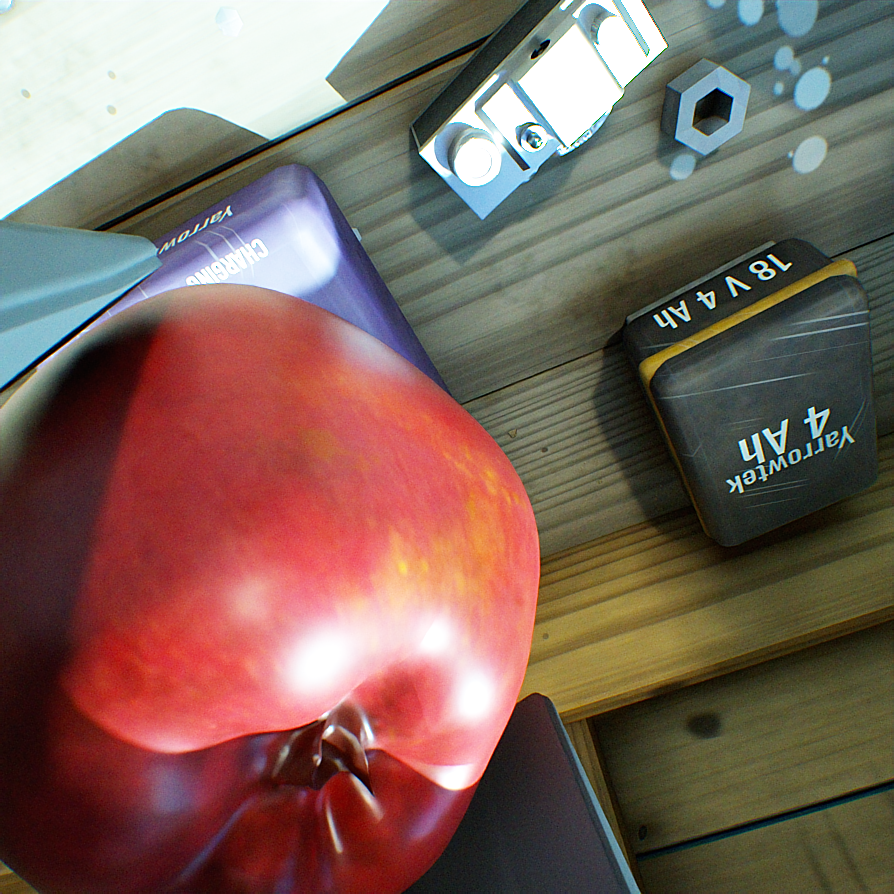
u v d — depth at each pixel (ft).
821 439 0.742
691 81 0.592
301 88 0.577
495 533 0.192
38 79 0.542
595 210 0.696
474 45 0.576
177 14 0.526
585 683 0.941
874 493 0.967
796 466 0.771
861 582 0.887
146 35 0.533
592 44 0.478
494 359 0.812
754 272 0.691
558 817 0.224
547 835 0.222
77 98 0.556
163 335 0.170
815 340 0.640
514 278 0.739
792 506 0.825
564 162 0.656
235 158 0.610
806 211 0.730
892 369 0.920
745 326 0.652
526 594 0.196
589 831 0.214
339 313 0.584
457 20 0.558
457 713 0.167
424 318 0.758
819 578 0.913
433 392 0.221
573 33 0.469
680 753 1.017
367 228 0.675
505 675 0.174
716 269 0.761
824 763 0.932
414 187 0.653
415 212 0.671
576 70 0.486
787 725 0.985
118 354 0.168
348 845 0.170
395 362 0.216
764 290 0.669
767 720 1.001
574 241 0.718
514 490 0.222
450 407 0.223
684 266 0.758
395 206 0.663
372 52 0.566
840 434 0.743
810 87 0.634
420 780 0.178
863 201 0.731
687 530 1.048
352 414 0.171
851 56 0.620
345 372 0.183
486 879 0.223
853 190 0.720
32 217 0.618
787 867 0.867
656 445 0.959
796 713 0.992
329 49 0.559
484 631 0.170
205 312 0.179
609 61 0.503
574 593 1.049
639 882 0.860
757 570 0.957
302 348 0.179
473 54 0.571
